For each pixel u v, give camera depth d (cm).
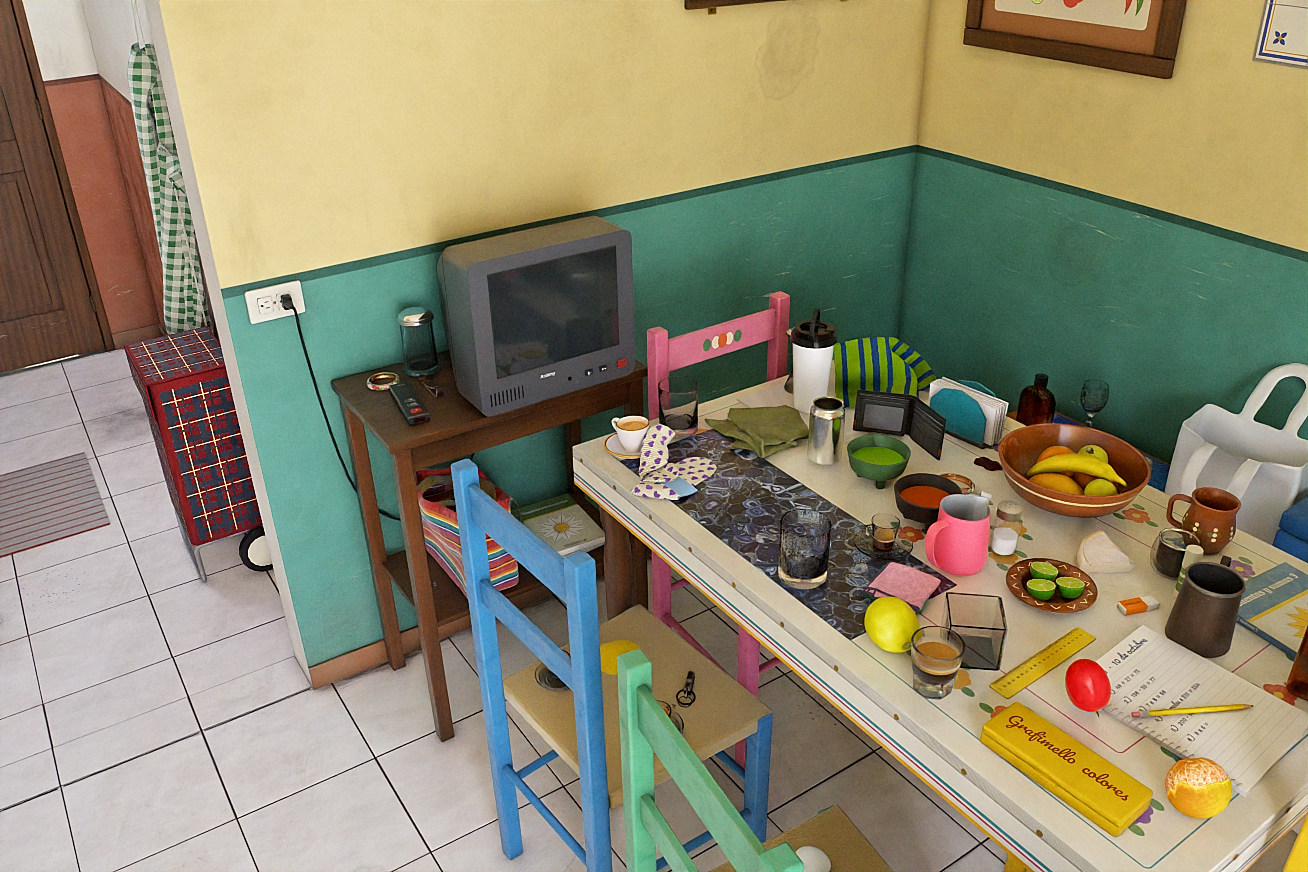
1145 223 246.7
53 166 399.8
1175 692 142.2
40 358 424.7
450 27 210.6
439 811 222.7
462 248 200.0
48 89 387.9
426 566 217.7
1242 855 123.0
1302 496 215.1
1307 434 227.8
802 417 215.8
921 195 303.9
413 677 259.9
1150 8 228.9
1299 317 222.1
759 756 187.9
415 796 226.4
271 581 295.4
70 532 317.3
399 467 204.5
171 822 220.1
